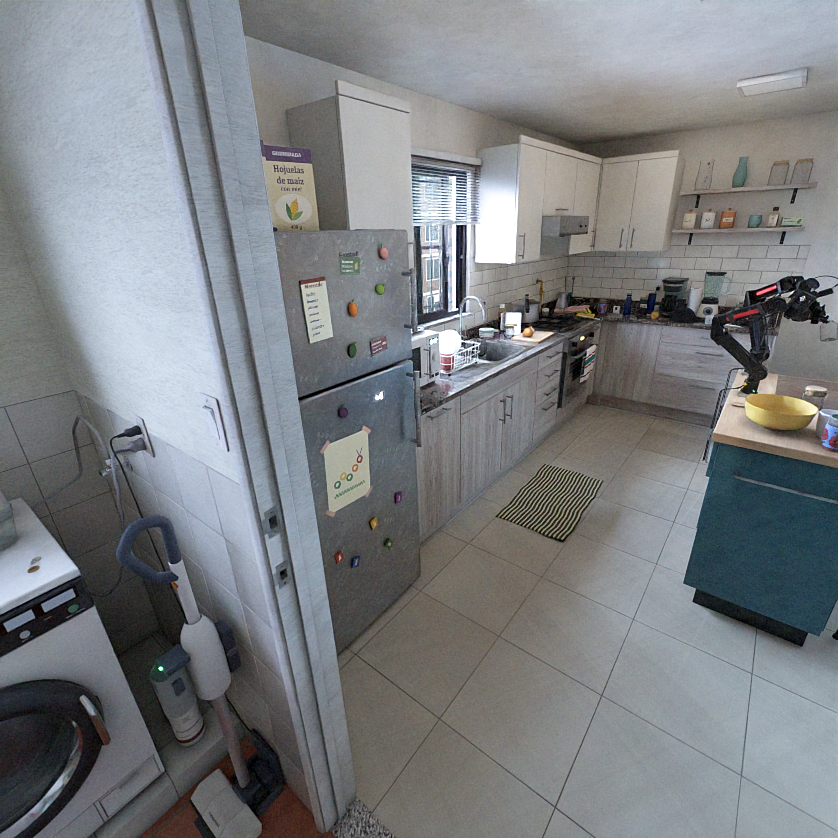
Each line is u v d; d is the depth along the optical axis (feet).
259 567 3.114
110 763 4.128
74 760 3.746
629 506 9.354
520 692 5.689
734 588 6.426
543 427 11.511
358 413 5.373
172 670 3.567
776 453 5.511
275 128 6.109
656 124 11.290
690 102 9.296
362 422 5.465
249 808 4.496
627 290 14.461
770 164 11.402
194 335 2.676
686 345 12.220
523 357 9.355
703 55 6.675
